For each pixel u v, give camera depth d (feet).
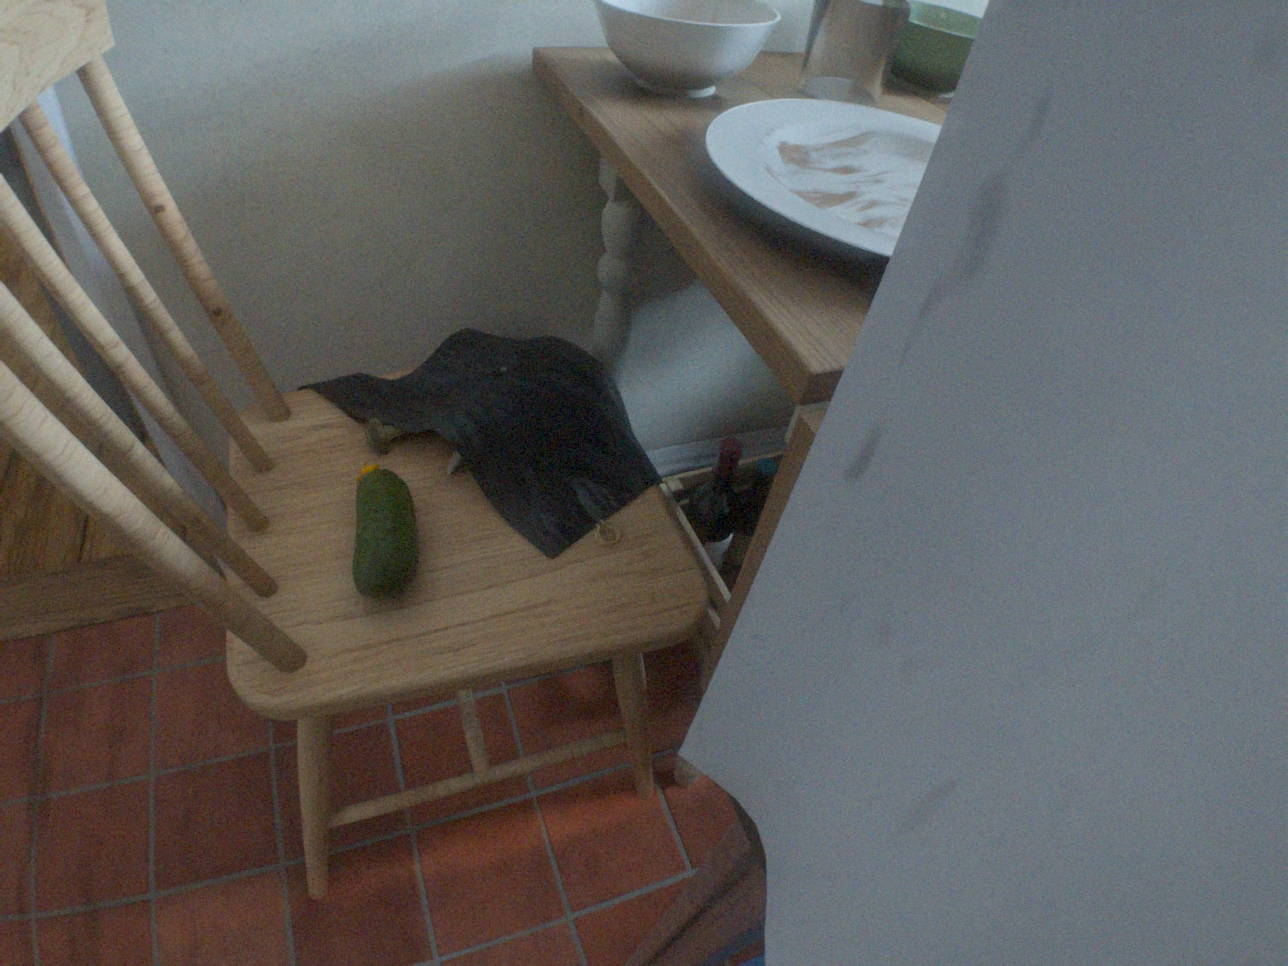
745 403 3.683
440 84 2.061
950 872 0.284
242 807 2.690
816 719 0.450
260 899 2.463
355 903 2.506
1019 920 0.240
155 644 3.129
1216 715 0.167
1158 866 0.182
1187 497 0.189
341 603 1.766
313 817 2.103
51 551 3.383
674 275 2.912
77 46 1.313
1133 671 0.199
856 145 1.640
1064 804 0.221
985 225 0.236
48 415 0.919
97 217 1.399
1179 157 0.182
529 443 2.084
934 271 0.256
